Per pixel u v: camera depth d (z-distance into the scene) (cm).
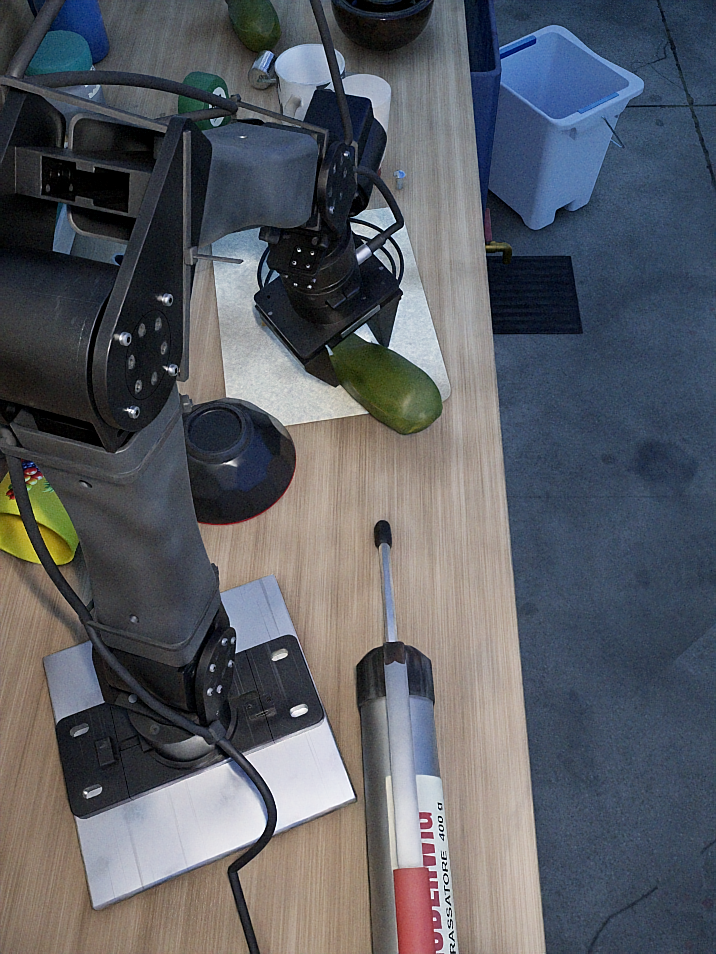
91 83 39.8
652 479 181.7
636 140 242.3
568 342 202.7
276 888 59.3
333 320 69.6
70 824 61.9
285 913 58.4
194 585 48.2
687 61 262.0
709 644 161.7
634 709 155.4
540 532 175.5
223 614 55.5
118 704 57.4
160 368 36.2
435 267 91.3
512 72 214.6
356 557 72.9
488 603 70.3
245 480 73.0
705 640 162.1
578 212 226.9
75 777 61.6
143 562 45.0
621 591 168.0
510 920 57.8
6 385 33.8
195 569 47.7
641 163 236.9
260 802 61.3
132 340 33.2
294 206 49.4
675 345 201.4
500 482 76.6
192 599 48.5
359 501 75.9
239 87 109.5
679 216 225.1
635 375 196.9
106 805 60.5
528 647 162.3
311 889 59.2
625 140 242.4
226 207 40.4
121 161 35.7
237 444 72.3
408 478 77.1
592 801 147.1
